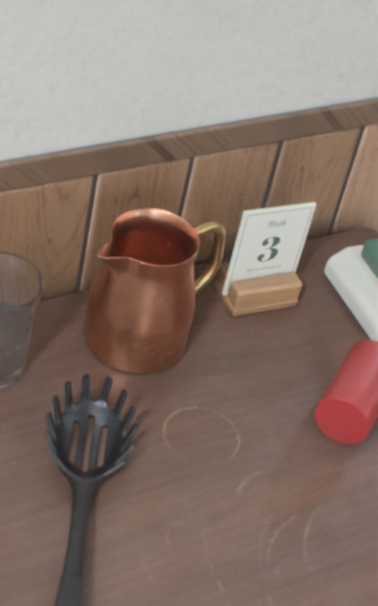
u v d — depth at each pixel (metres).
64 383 1.076
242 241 1.142
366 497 1.039
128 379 1.093
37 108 1.012
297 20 1.088
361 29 1.135
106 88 1.033
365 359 1.091
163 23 1.016
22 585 0.917
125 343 1.073
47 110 1.018
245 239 1.142
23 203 1.067
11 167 1.030
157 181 1.130
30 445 1.018
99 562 0.944
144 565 0.949
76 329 1.128
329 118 1.185
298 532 0.999
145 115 1.076
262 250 1.161
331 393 1.061
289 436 1.075
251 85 1.114
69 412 1.025
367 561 0.989
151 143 1.091
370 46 1.156
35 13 0.948
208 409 1.083
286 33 1.092
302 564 0.976
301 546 0.989
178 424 1.063
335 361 1.156
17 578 0.921
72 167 1.064
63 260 1.139
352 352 1.108
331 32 1.119
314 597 0.955
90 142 1.065
